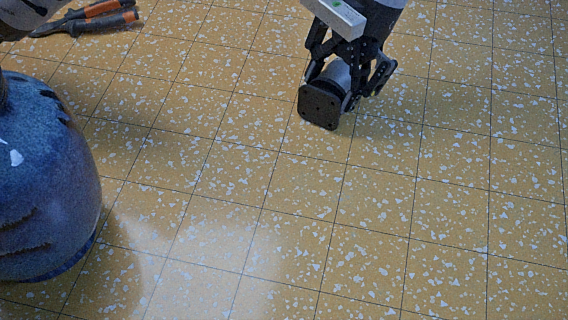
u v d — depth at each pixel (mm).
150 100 867
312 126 832
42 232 581
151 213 745
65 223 602
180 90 879
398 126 831
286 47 936
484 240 716
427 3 1001
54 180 559
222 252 709
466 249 709
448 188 764
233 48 935
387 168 785
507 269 692
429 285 680
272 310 663
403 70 901
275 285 682
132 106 860
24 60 923
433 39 944
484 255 703
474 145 808
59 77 899
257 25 970
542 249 708
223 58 921
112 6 977
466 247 710
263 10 994
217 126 834
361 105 856
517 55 919
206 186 770
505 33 951
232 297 673
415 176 776
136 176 781
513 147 805
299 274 690
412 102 859
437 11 987
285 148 808
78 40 951
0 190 522
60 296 676
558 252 705
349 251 709
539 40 940
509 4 997
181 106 859
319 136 821
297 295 674
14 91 553
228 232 727
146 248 714
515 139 814
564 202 749
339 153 802
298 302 669
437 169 783
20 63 919
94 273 694
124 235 725
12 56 929
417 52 925
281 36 952
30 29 724
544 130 823
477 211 742
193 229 730
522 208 744
